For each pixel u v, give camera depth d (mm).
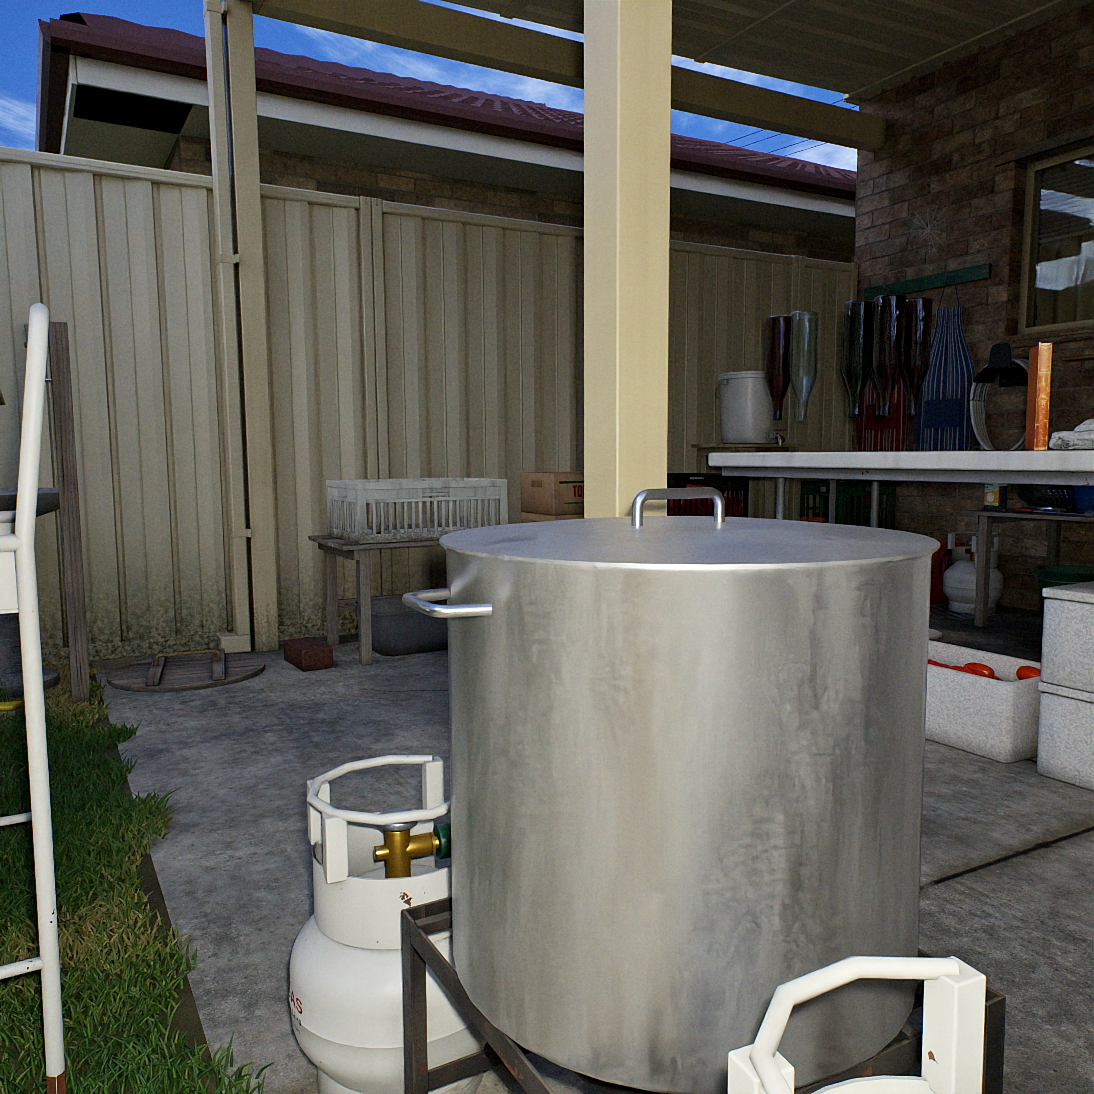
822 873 654
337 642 3667
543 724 669
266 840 1814
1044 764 2145
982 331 4490
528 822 686
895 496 4925
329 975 1018
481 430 4107
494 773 710
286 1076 1132
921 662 716
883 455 2211
